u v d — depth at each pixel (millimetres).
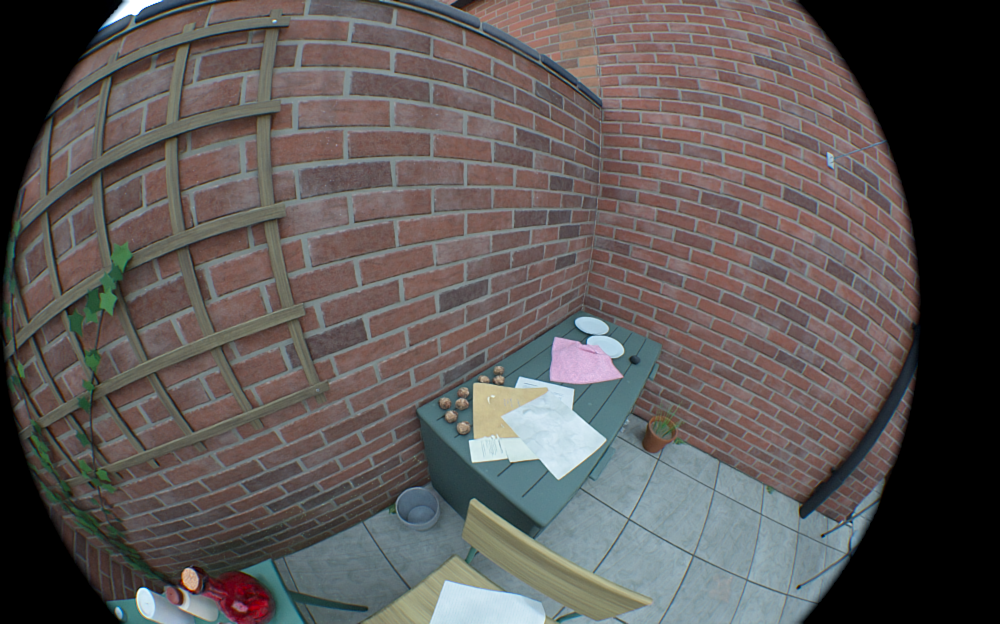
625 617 403
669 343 1174
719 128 598
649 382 1321
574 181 1062
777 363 642
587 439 695
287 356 531
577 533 840
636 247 1195
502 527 343
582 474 590
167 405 314
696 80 554
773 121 336
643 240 1151
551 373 990
